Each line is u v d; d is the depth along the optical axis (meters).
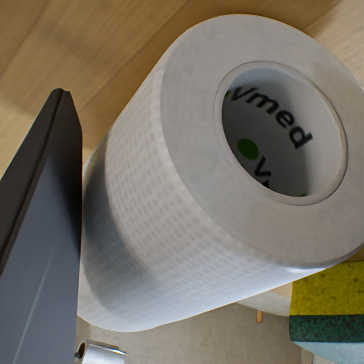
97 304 0.123
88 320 0.137
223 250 0.080
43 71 0.122
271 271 0.082
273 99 0.100
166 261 0.090
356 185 0.091
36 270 0.090
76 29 0.109
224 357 1.821
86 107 0.133
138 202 0.087
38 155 0.090
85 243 0.111
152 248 0.090
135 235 0.092
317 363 1.689
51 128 0.094
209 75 0.086
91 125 0.140
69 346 0.109
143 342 1.681
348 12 0.095
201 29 0.088
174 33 0.105
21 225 0.083
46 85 0.127
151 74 0.085
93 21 0.106
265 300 1.545
